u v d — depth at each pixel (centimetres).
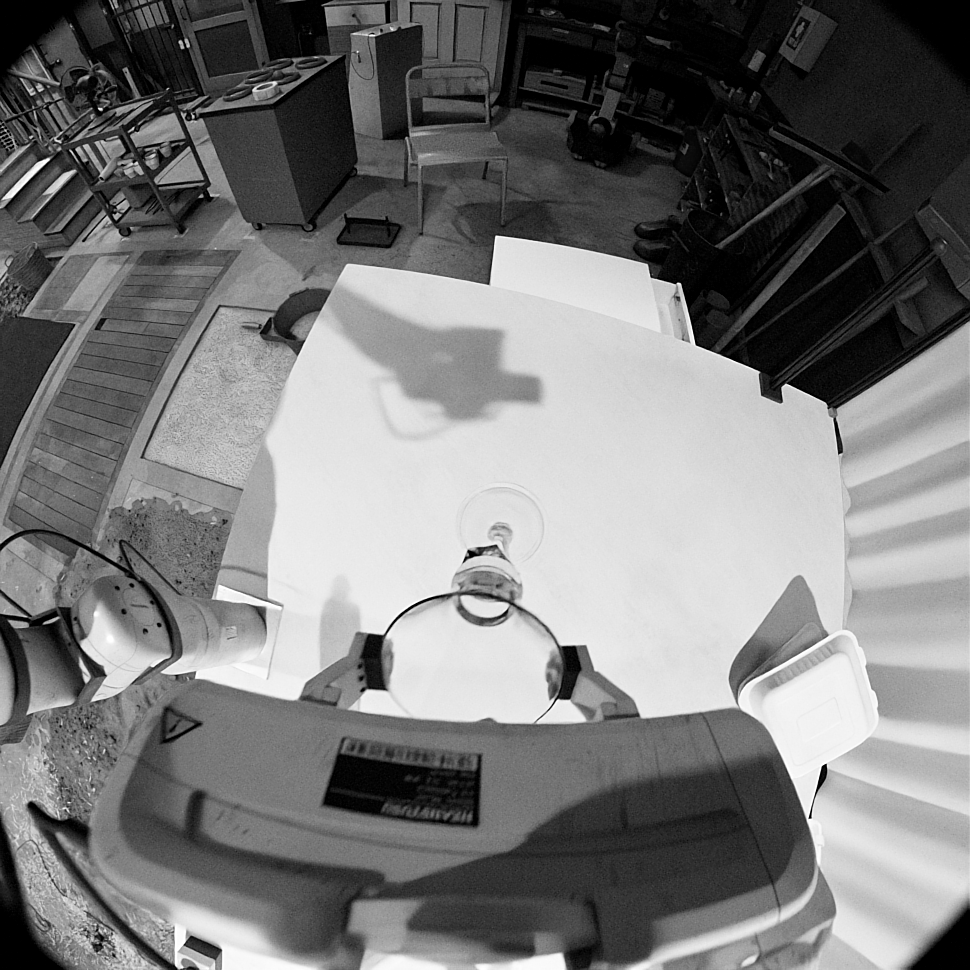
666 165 252.5
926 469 50.7
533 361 72.2
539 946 5.7
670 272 172.0
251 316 178.5
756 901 5.3
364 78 184.0
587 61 228.2
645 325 114.2
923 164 62.9
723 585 63.5
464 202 210.2
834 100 97.6
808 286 135.6
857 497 69.4
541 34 189.2
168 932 87.0
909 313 76.0
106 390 158.8
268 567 58.3
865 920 27.5
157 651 27.9
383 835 7.6
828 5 77.9
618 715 12.2
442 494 64.0
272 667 54.1
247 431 162.4
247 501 60.8
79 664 22.3
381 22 186.8
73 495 141.9
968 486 39.6
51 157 155.6
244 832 6.8
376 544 60.9
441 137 167.9
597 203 221.8
